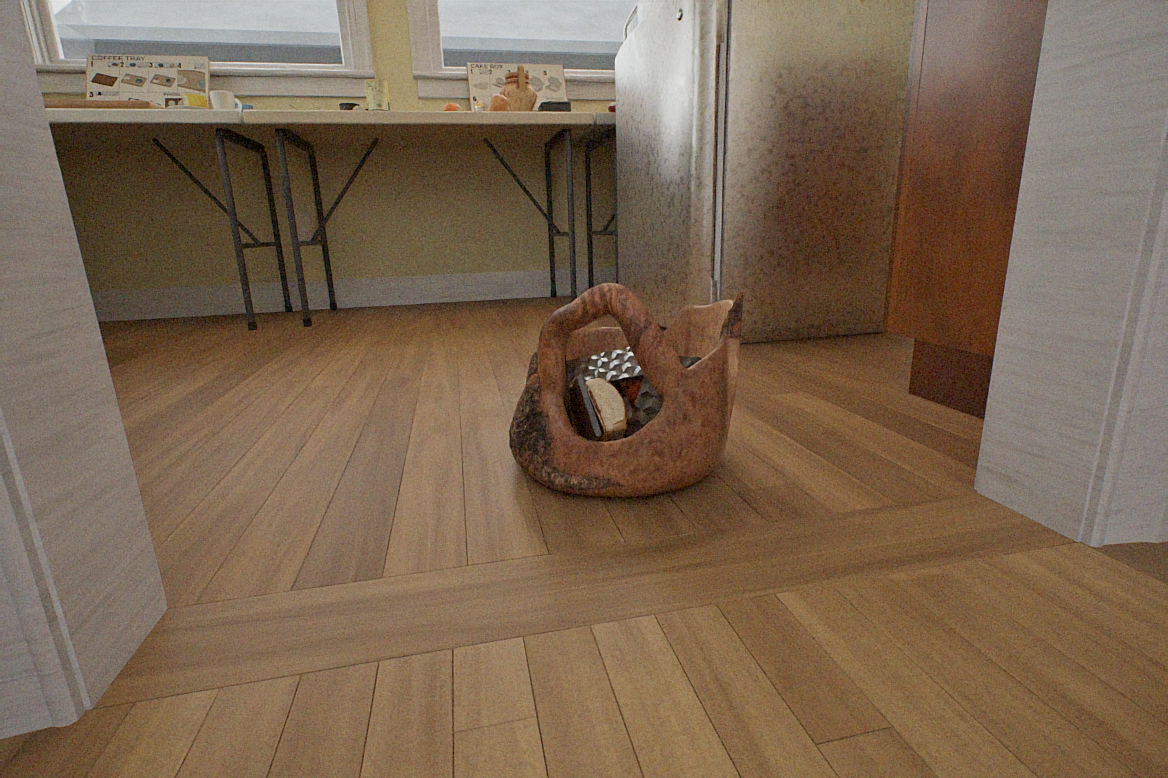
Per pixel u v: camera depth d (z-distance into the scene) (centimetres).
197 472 85.1
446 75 255.6
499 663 45.6
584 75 267.5
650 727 39.4
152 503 75.5
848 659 44.9
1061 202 58.5
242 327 222.6
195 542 65.4
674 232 159.1
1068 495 60.3
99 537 45.0
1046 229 60.2
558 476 71.1
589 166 275.7
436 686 43.5
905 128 108.0
